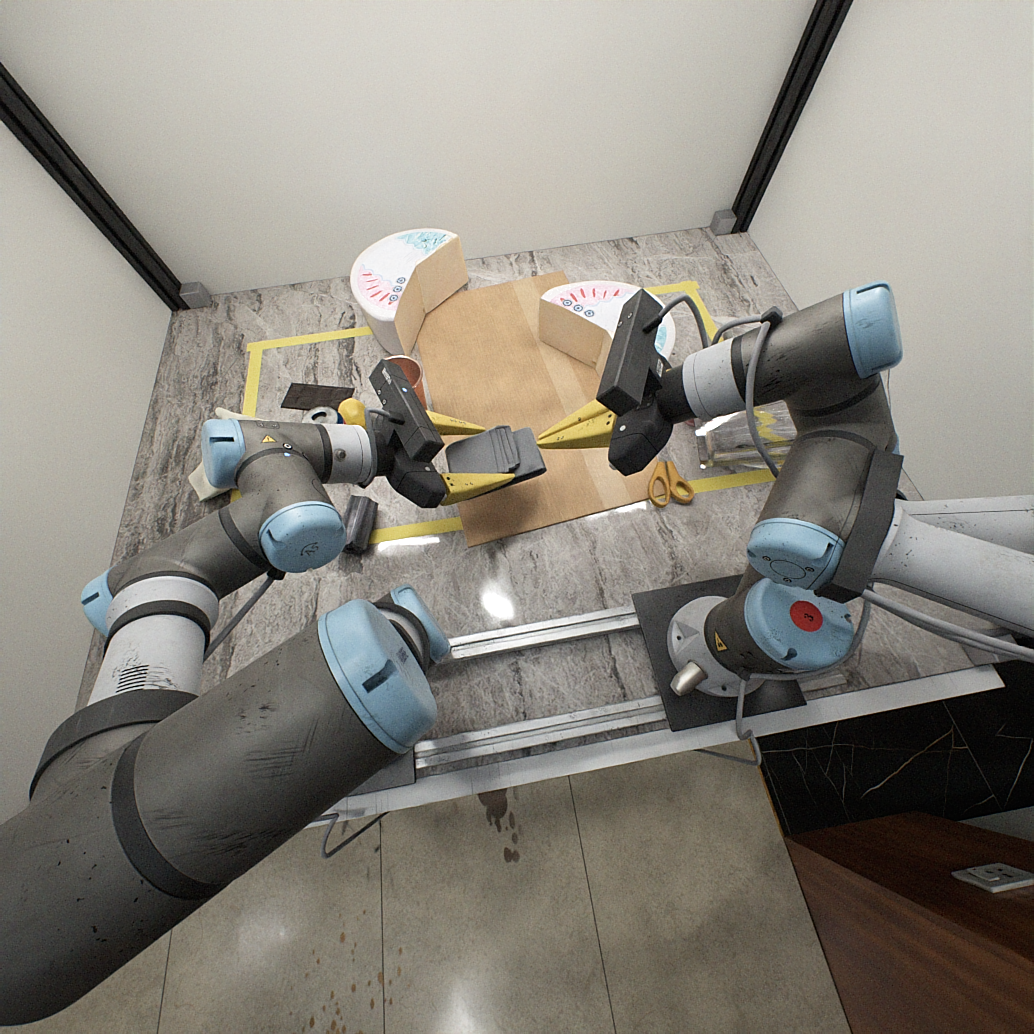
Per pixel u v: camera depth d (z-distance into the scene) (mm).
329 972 1147
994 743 1334
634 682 588
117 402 746
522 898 1202
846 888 1012
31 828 154
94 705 202
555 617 628
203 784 155
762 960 1136
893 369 706
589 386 806
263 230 851
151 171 738
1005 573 258
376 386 454
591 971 1135
